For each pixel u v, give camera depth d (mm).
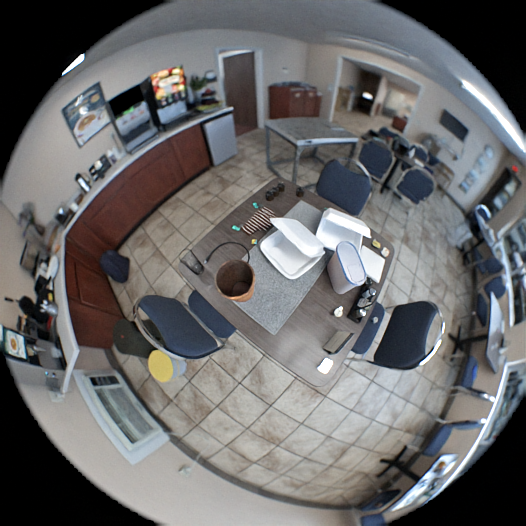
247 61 1512
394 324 771
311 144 1338
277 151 2499
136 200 1523
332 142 1387
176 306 800
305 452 812
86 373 561
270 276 739
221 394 1087
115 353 1124
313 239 671
